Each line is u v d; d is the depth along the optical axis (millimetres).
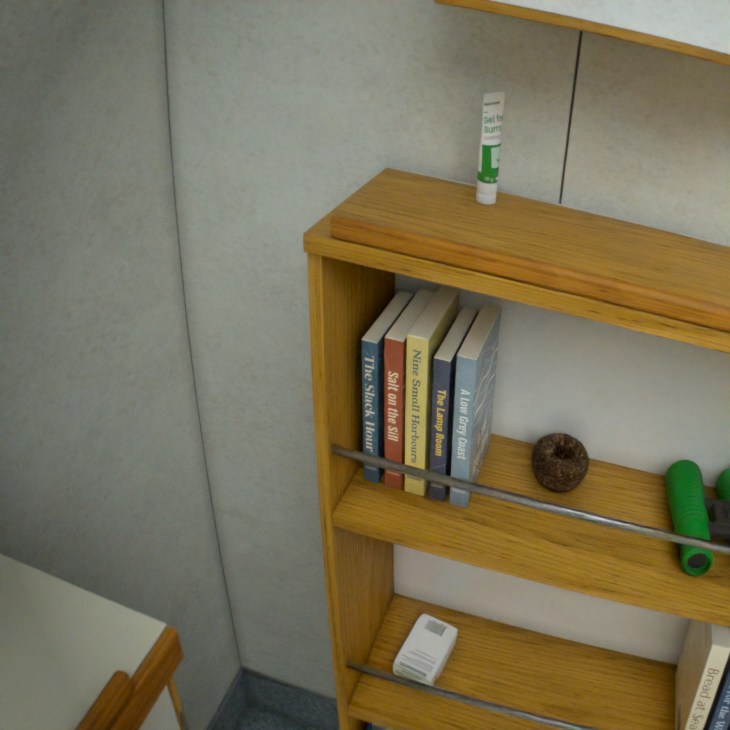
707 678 916
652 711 1063
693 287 718
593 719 1033
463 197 807
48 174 660
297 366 1001
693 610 800
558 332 916
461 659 1075
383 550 1052
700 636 976
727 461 969
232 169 883
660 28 568
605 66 783
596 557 836
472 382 784
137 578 937
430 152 847
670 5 559
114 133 757
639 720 1046
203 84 837
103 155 745
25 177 628
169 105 853
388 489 858
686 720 964
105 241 776
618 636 1133
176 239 930
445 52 795
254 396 1034
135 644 463
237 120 854
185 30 809
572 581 802
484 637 1119
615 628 1126
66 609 468
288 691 1331
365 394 808
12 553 677
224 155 876
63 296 716
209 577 1160
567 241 754
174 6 797
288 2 785
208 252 939
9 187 608
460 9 773
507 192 850
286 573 1188
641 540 874
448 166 852
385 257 651
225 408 1051
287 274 940
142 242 852
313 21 793
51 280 692
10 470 663
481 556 803
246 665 1322
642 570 832
